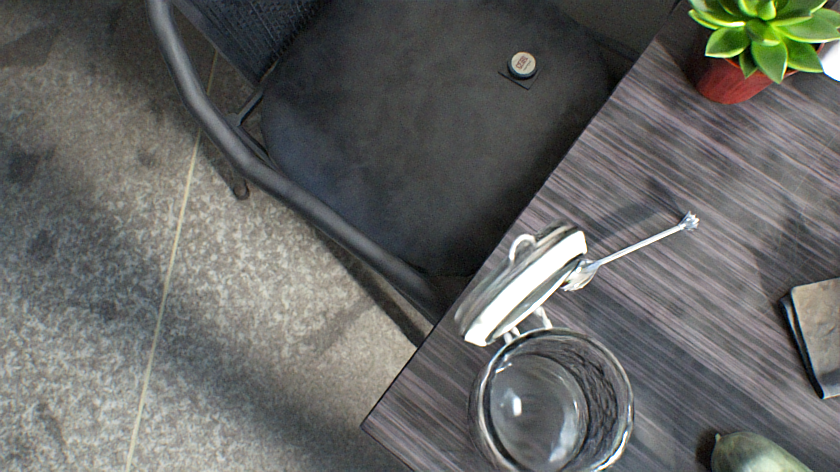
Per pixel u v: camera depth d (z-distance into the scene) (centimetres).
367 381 135.3
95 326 137.8
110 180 145.5
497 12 105.9
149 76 151.5
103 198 144.5
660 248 67.6
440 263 96.9
